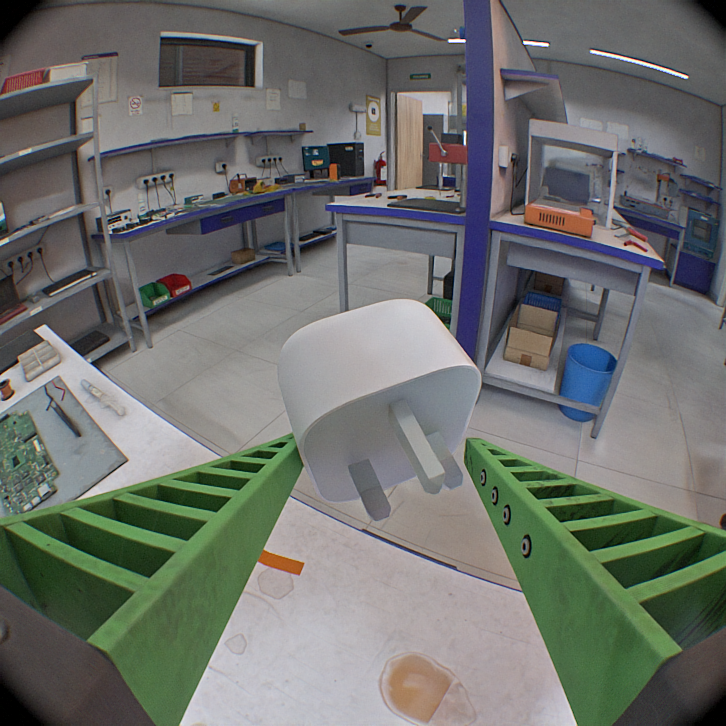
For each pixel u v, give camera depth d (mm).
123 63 1564
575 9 1633
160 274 2594
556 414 1561
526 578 50
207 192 2737
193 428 1509
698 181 2792
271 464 75
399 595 229
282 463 78
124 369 1922
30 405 393
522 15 2077
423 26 2786
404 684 169
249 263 3041
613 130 3296
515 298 2380
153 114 2002
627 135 3224
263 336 2228
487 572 949
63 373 475
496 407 1623
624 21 1492
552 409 1593
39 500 255
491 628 199
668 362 1924
